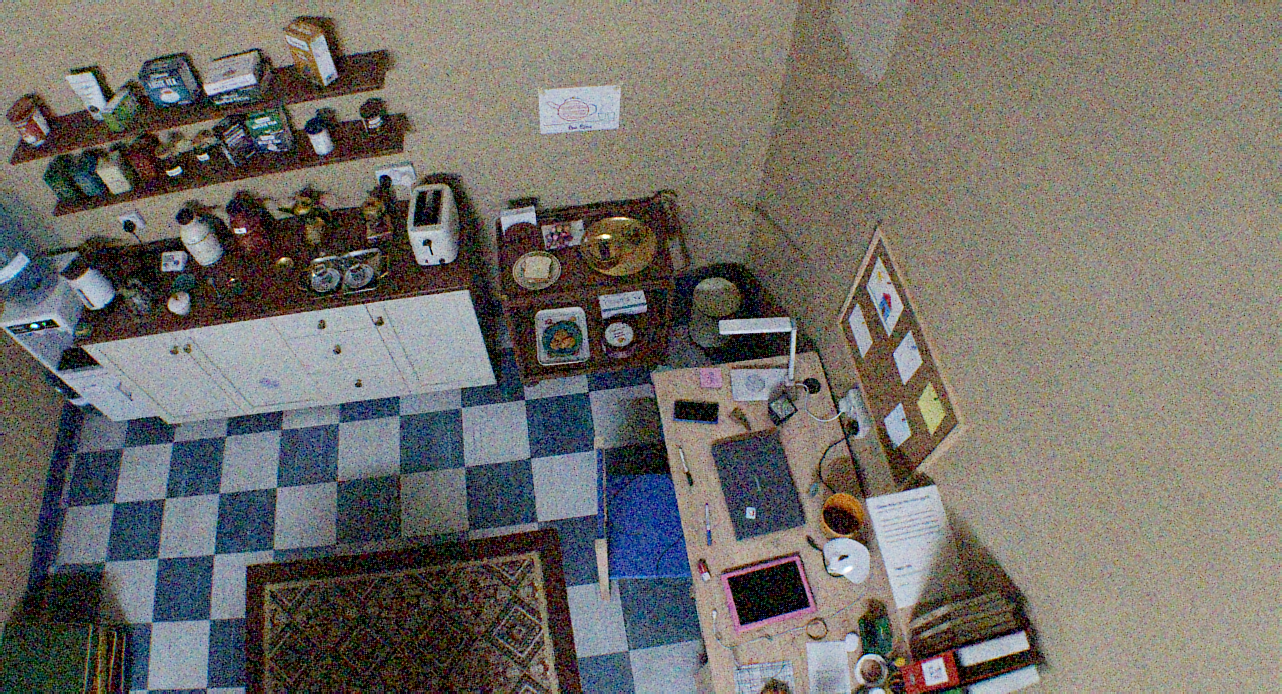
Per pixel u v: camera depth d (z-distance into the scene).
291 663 2.631
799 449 2.368
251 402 3.078
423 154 2.599
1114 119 1.002
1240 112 0.757
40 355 2.588
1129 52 0.936
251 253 2.624
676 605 2.806
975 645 1.318
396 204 2.760
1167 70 0.869
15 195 2.296
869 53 1.831
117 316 2.510
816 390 2.487
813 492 2.243
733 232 3.299
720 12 2.261
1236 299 0.816
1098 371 1.134
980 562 1.597
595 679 2.646
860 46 1.876
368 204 2.564
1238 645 0.828
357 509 3.002
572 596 2.824
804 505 2.262
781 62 2.478
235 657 2.631
